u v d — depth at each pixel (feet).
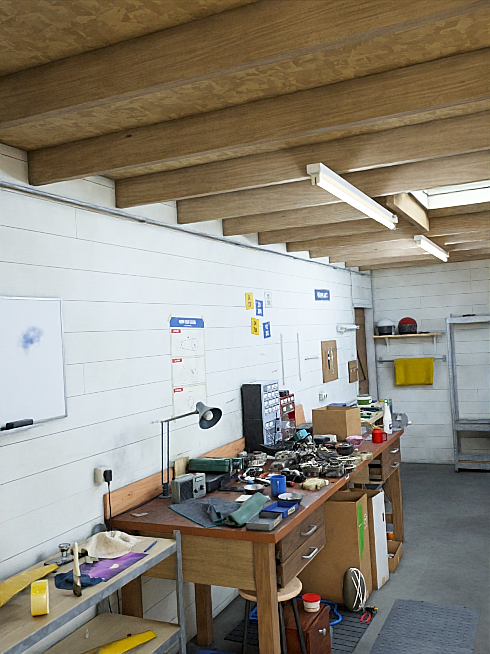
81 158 8.458
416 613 12.673
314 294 19.946
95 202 10.173
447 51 6.361
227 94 7.136
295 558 9.484
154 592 11.066
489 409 25.020
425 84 6.581
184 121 7.790
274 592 8.942
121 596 10.223
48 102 6.122
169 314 12.015
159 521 9.624
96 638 8.838
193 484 10.794
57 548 8.967
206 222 13.599
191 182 10.043
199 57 5.425
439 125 8.448
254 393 14.459
